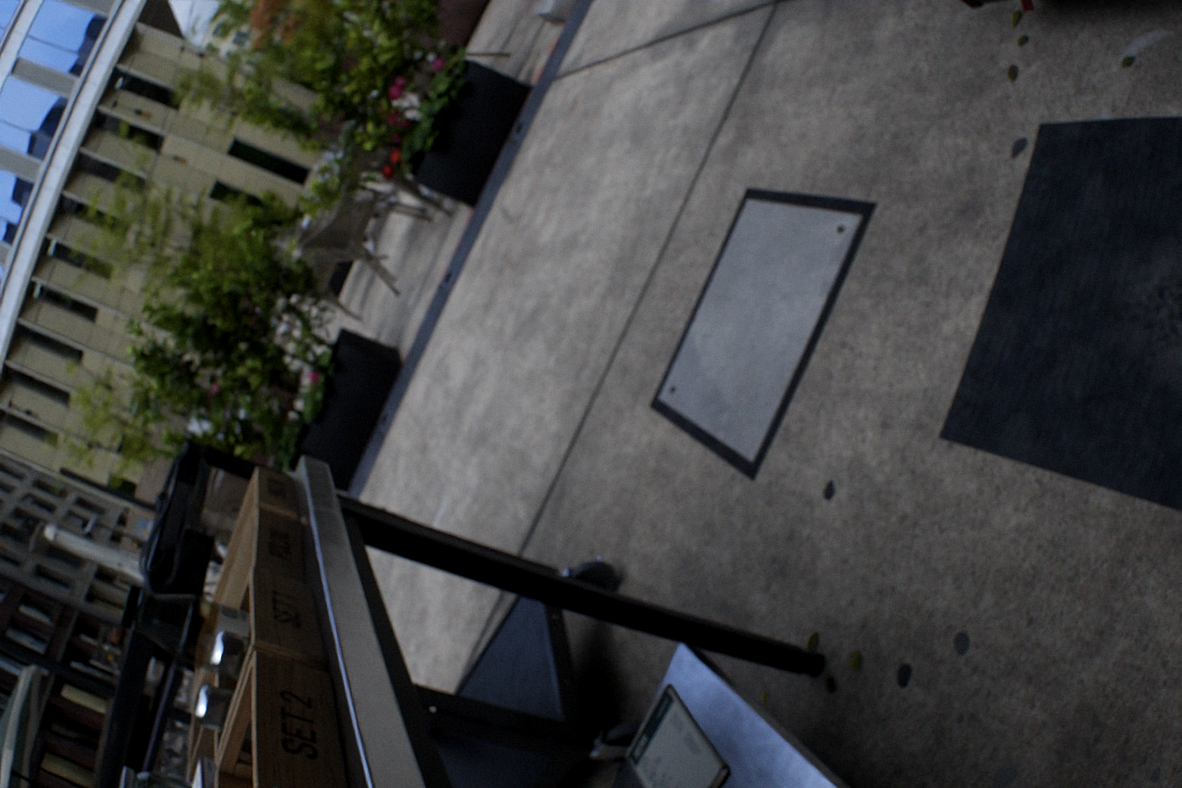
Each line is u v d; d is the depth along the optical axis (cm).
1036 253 145.1
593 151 392.1
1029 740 111.9
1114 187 131.6
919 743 130.6
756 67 274.7
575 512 276.2
